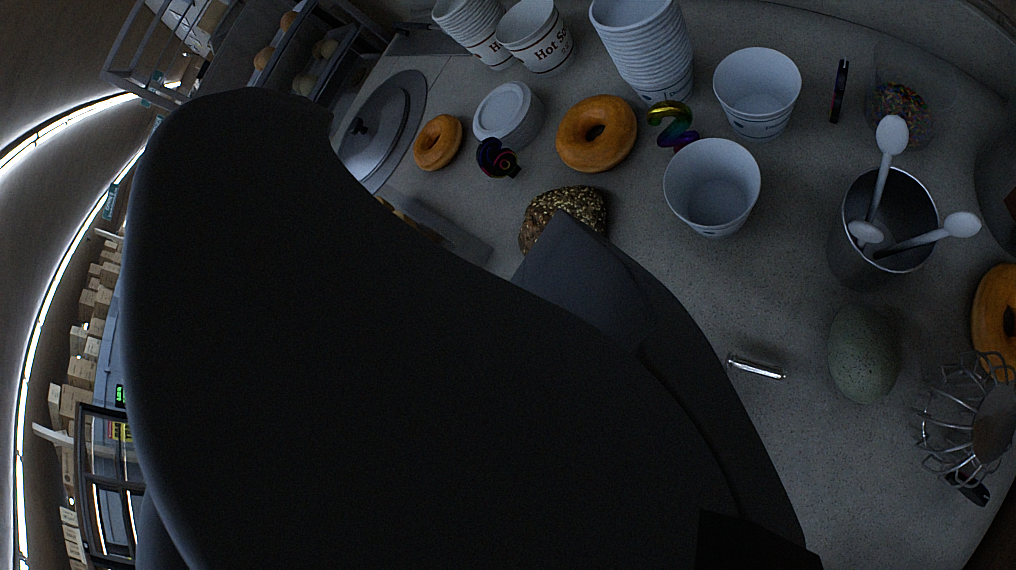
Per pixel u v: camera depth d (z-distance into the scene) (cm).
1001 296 14.0
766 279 29.6
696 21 39.3
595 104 40.0
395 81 77.4
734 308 30.6
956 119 20.1
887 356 18.5
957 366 13.5
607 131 38.3
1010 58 9.6
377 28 93.8
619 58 32.1
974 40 14.0
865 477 20.6
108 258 534.6
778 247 29.5
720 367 5.9
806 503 22.7
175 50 672.6
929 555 13.5
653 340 5.1
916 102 22.6
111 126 377.3
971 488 10.6
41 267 174.6
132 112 508.8
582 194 38.5
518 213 46.7
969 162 19.1
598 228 37.7
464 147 56.3
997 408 9.1
